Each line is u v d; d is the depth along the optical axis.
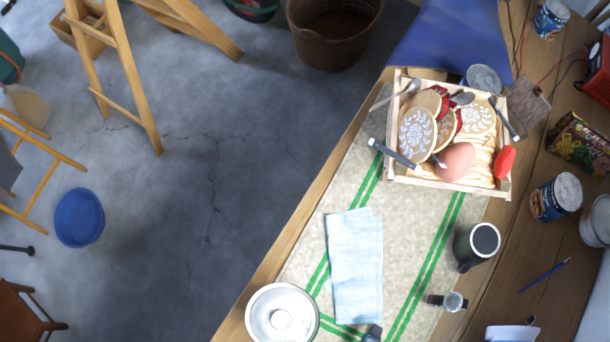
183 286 1.597
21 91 1.644
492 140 0.663
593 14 1.053
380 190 0.801
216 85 1.913
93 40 1.910
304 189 1.728
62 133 1.858
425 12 0.934
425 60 0.881
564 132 0.744
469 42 0.919
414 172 0.651
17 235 1.672
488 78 0.768
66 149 1.825
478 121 0.616
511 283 0.730
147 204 1.719
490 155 0.650
